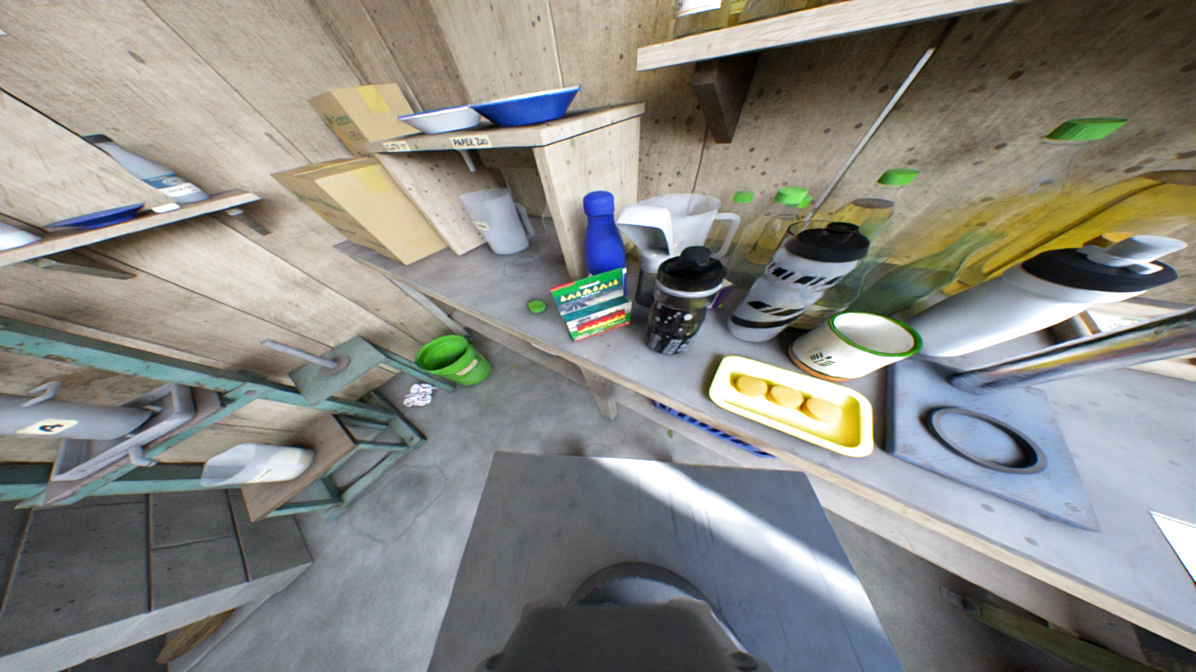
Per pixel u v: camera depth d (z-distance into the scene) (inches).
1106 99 10.75
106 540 25.41
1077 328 12.89
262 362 38.82
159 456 35.20
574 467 12.46
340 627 30.10
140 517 28.58
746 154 18.56
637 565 9.37
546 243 29.55
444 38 22.91
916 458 9.98
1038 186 13.34
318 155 33.10
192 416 25.68
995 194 14.26
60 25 19.73
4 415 19.44
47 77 20.21
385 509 38.64
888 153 15.05
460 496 38.66
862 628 8.02
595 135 13.98
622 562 9.76
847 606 8.37
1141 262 8.01
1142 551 7.94
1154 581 7.51
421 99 30.16
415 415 50.08
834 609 8.36
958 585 26.74
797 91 14.90
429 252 31.07
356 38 27.83
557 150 12.49
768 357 14.71
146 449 23.81
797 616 8.34
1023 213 14.30
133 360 22.80
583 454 40.89
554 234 31.13
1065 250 9.19
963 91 12.24
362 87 26.03
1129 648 18.86
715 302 17.27
